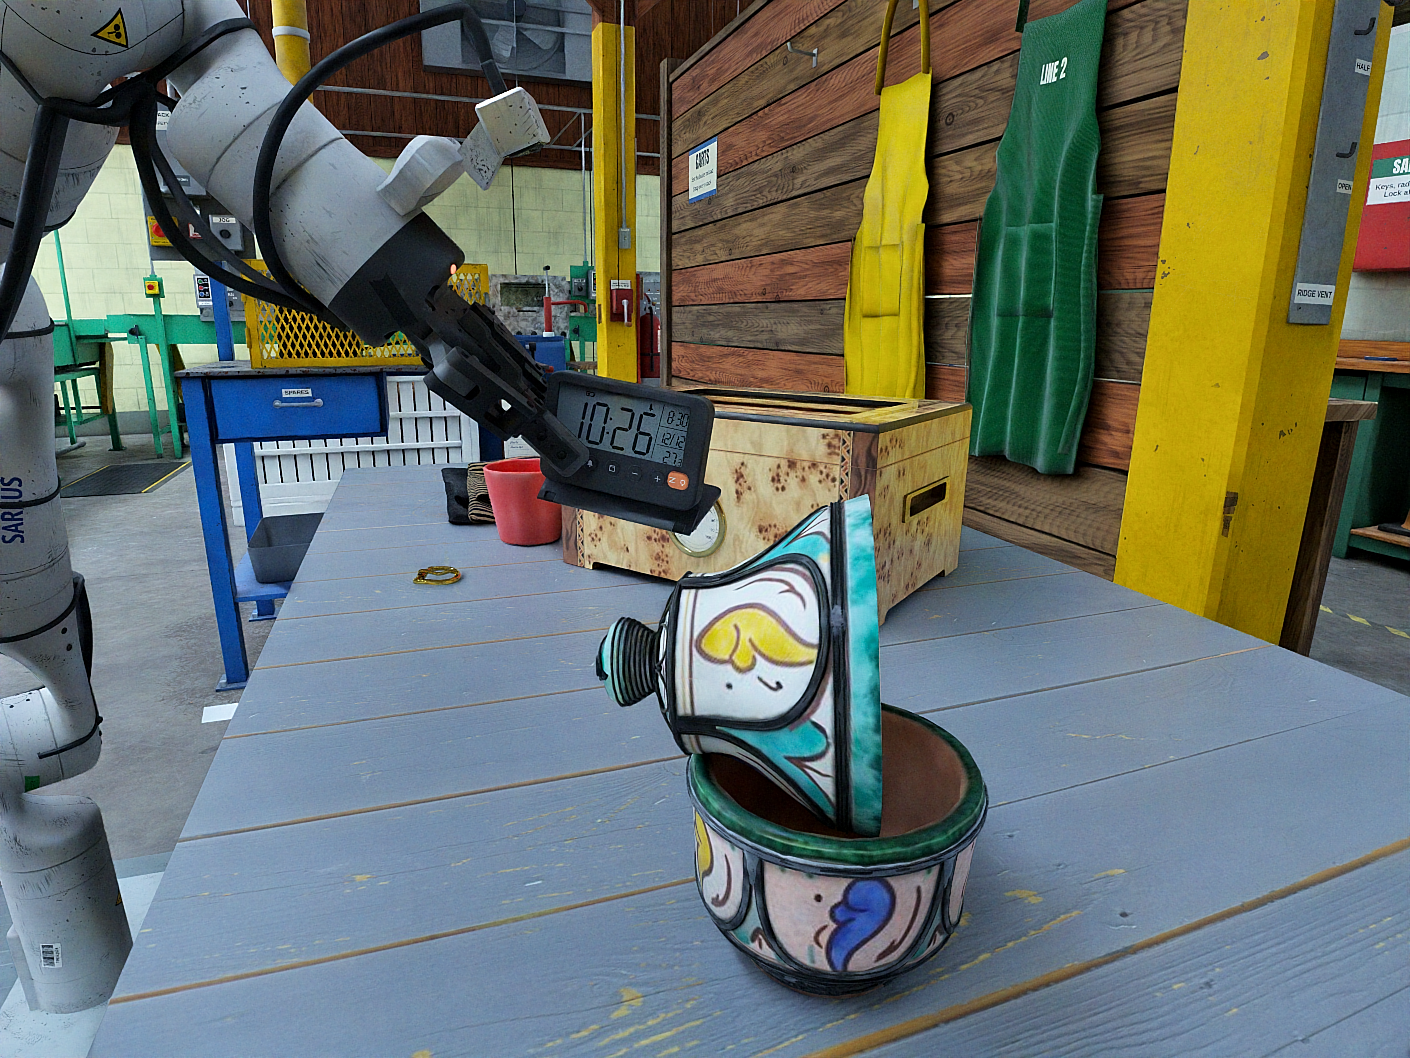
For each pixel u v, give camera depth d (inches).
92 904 29.68
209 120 14.13
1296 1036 12.02
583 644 27.23
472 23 14.63
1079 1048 11.93
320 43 262.34
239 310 218.29
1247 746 20.81
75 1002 29.72
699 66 116.45
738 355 111.91
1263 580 45.54
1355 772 19.50
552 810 17.94
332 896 15.04
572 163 299.11
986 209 60.69
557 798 18.40
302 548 87.32
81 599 27.80
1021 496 62.17
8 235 16.90
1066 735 21.43
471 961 13.58
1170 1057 11.73
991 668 25.65
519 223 298.46
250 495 99.88
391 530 41.53
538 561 36.51
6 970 32.05
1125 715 22.54
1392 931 14.15
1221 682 24.66
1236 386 41.97
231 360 95.45
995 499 65.01
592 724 21.83
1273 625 46.99
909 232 70.13
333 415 81.92
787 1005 12.78
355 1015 12.40
